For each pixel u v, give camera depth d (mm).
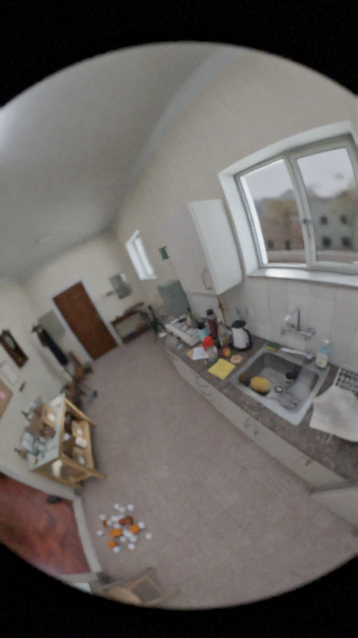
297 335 931
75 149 539
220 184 744
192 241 876
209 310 1338
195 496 900
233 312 1418
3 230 799
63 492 784
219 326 1161
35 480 621
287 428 588
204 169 735
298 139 284
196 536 547
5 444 606
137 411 2023
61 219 1511
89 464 1165
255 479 890
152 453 1407
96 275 3354
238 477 961
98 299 3534
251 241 987
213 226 830
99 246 3185
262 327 1197
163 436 1580
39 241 1591
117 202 1961
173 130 607
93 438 1719
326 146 247
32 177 528
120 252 3503
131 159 1008
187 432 1552
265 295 1010
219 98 269
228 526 580
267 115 248
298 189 528
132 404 2167
